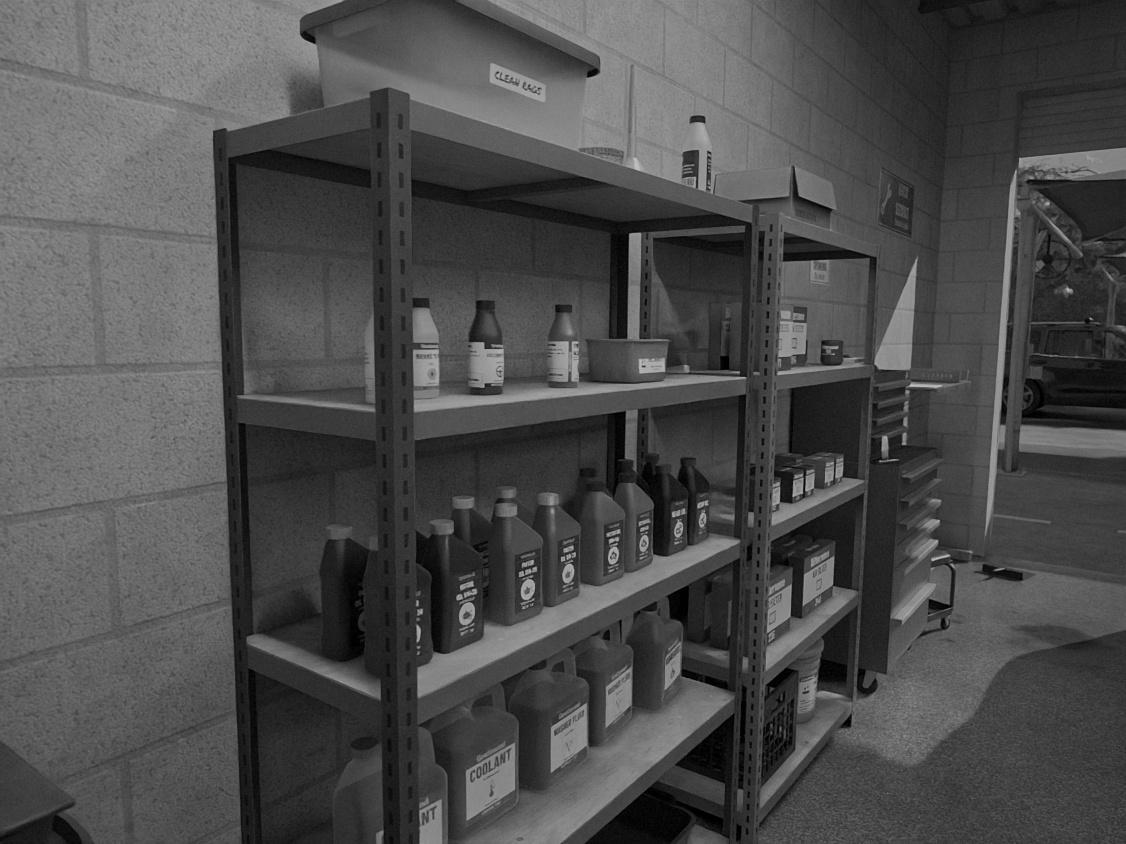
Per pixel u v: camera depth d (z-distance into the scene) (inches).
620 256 89.09
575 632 59.25
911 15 174.92
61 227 44.56
